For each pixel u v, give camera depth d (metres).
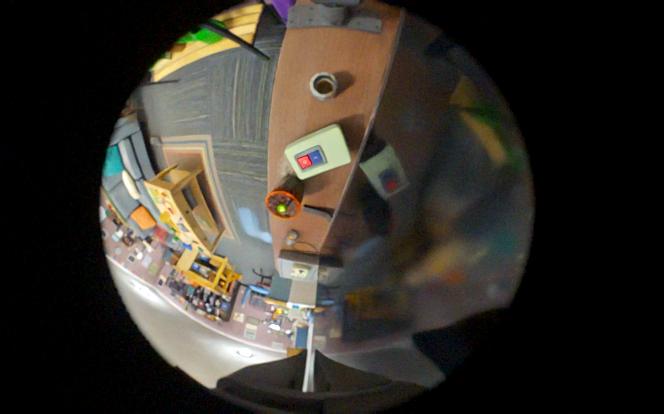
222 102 0.590
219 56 0.341
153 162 0.858
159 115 0.498
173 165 0.865
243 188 1.094
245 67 0.446
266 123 0.722
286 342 3.039
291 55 0.155
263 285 3.167
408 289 0.065
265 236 1.579
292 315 1.380
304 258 0.626
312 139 0.227
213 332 2.254
